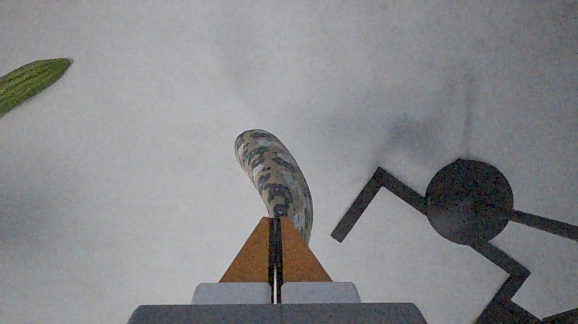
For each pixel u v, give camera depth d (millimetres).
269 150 214
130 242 429
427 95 415
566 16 408
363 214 423
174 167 424
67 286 433
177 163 423
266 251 101
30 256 432
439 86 414
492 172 404
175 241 428
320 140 419
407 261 424
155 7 415
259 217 425
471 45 411
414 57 413
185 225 427
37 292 433
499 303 244
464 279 424
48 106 423
